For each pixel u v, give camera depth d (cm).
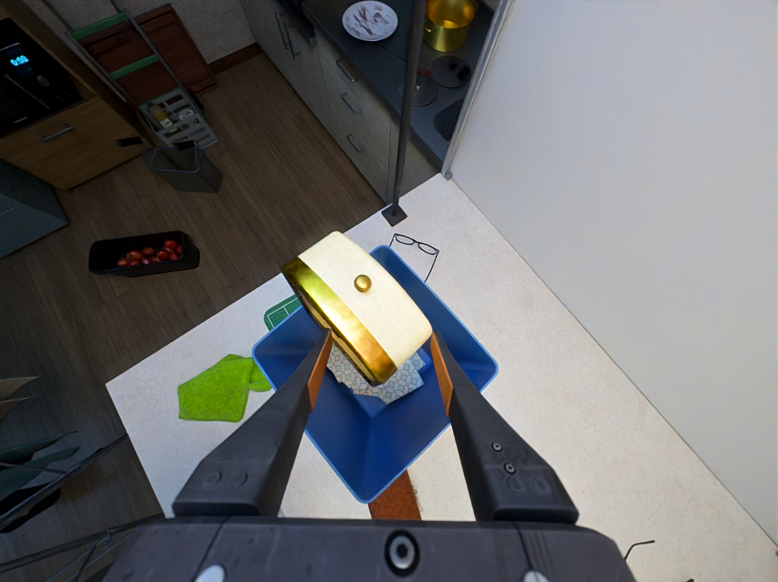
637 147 41.5
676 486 65.4
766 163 32.1
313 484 63.4
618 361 71.1
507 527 6.5
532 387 70.2
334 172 187.2
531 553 6.1
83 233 170.8
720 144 34.2
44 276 163.3
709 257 41.9
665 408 67.0
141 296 161.9
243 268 168.0
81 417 144.7
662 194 42.3
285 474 9.7
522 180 63.1
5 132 137.3
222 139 191.4
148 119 181.4
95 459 91.7
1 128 135.4
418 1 31.3
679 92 34.6
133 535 6.4
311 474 63.9
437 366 15.4
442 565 5.8
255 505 7.6
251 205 179.1
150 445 64.5
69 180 169.6
